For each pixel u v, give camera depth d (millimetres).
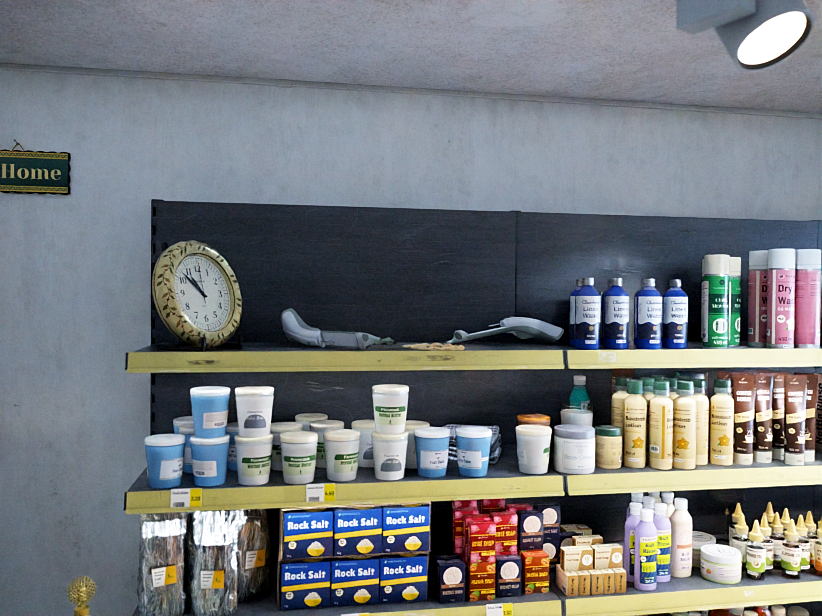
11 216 1916
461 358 1641
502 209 2159
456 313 2025
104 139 1955
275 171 2038
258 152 2029
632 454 1779
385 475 1638
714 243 2165
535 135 2174
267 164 2034
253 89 2024
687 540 1839
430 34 1665
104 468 1967
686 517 1841
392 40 1706
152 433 1904
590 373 2100
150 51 1797
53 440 1943
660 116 2246
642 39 1683
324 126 2061
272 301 1934
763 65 1044
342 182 2072
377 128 2088
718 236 2167
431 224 2009
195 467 1575
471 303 2032
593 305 1745
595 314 1748
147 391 1985
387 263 1988
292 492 1568
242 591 1666
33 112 1922
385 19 1577
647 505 1867
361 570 1653
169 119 1985
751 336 1913
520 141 2166
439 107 2120
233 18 1578
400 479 1652
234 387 1919
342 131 2070
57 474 1946
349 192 2076
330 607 1646
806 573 1872
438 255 2013
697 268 2156
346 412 1974
